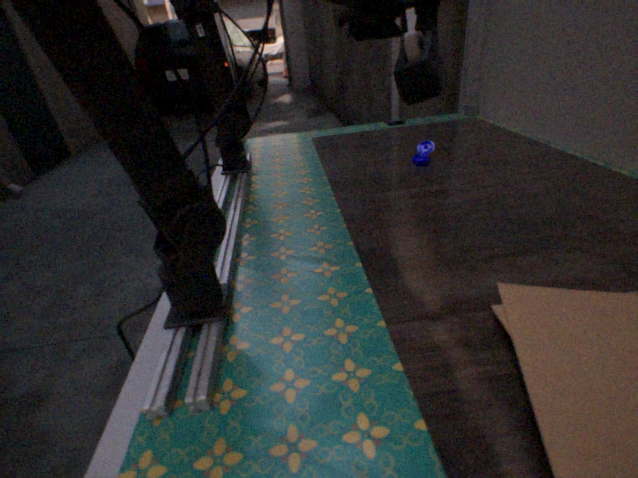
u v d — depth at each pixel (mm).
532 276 462
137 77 298
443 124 1173
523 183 713
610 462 252
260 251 582
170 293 397
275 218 683
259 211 717
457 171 802
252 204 751
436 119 1244
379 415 317
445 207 654
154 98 6119
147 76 5941
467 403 318
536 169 769
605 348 335
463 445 287
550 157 823
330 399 336
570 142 856
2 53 3616
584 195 644
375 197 722
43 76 4119
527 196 662
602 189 658
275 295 479
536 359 332
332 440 302
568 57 826
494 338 379
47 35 253
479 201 662
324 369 366
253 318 443
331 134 1201
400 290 462
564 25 824
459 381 338
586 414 284
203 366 363
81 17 261
